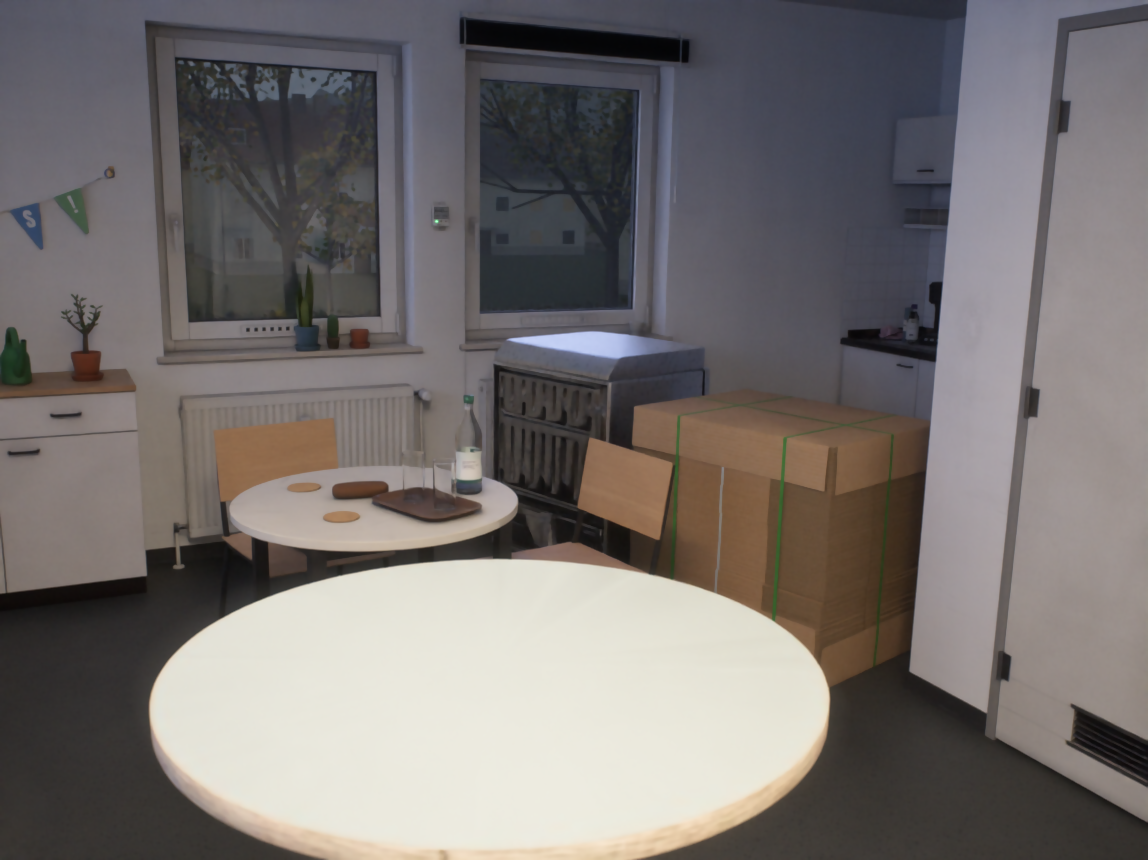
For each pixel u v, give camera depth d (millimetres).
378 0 4763
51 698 3506
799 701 1110
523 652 1217
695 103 5538
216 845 2732
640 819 893
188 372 4711
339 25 4711
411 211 5027
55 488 4163
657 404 4153
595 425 4466
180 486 4787
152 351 4631
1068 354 3006
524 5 5052
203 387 4750
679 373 4637
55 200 4364
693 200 5640
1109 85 2834
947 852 2762
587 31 5150
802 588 3639
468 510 2962
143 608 4279
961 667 3463
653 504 3422
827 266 6094
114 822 2823
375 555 3614
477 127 5182
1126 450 2867
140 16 4372
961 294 3351
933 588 3548
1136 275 2805
